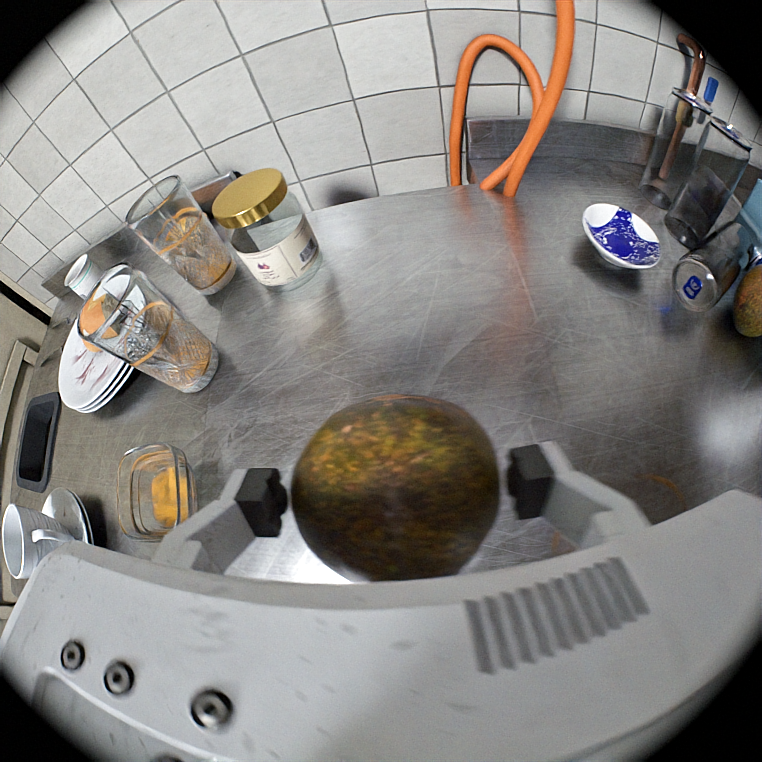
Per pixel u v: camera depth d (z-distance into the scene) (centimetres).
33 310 140.4
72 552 5.6
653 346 21.9
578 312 24.7
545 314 25.3
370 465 8.6
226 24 17.8
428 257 29.9
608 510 6.4
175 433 28.6
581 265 26.3
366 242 32.3
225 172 35.4
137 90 21.7
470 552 8.8
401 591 5.1
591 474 19.9
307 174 38.9
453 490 8.5
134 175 32.9
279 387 27.9
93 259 42.5
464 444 9.4
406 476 8.4
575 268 26.3
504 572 5.1
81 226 37.6
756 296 15.7
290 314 30.7
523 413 22.8
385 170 39.1
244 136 32.0
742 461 15.6
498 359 24.8
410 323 27.6
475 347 25.6
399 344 27.0
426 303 28.0
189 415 29.0
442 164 38.1
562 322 24.7
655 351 21.7
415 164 38.2
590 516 6.9
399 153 36.6
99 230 39.7
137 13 12.6
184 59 20.3
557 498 8.0
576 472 7.8
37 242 36.5
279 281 29.8
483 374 24.6
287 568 21.9
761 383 17.0
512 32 19.4
